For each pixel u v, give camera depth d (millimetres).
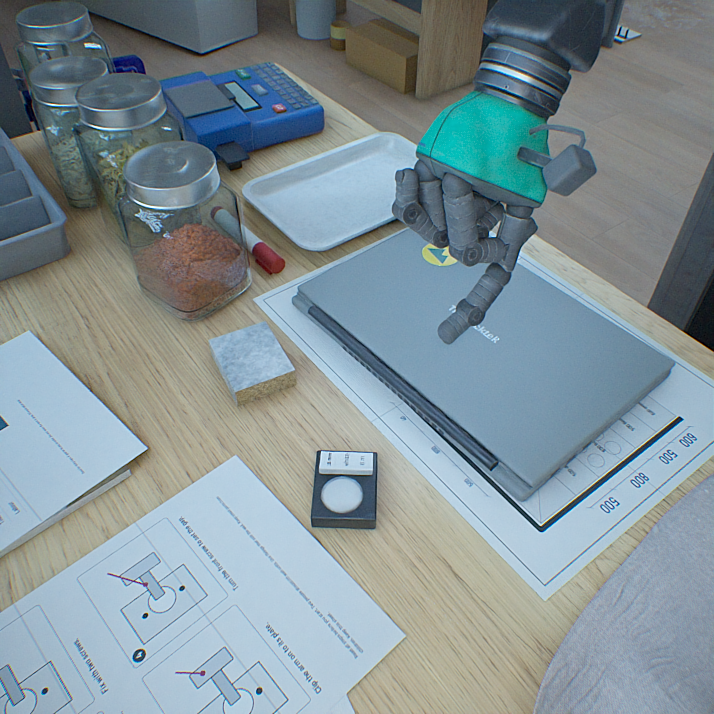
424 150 449
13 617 486
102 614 488
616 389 612
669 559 521
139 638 477
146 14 3006
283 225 786
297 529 536
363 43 2755
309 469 578
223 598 497
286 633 480
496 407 596
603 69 2880
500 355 640
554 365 632
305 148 950
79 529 538
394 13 2785
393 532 538
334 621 486
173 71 2842
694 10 3360
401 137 929
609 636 476
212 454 589
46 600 495
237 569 513
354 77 2812
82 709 445
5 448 580
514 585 508
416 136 2474
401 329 664
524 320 674
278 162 924
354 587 504
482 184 436
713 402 632
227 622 485
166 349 676
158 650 471
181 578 508
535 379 619
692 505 555
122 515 547
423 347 647
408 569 516
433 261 737
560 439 572
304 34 3072
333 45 2993
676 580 510
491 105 428
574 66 433
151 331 694
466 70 2720
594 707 446
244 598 497
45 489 552
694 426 612
